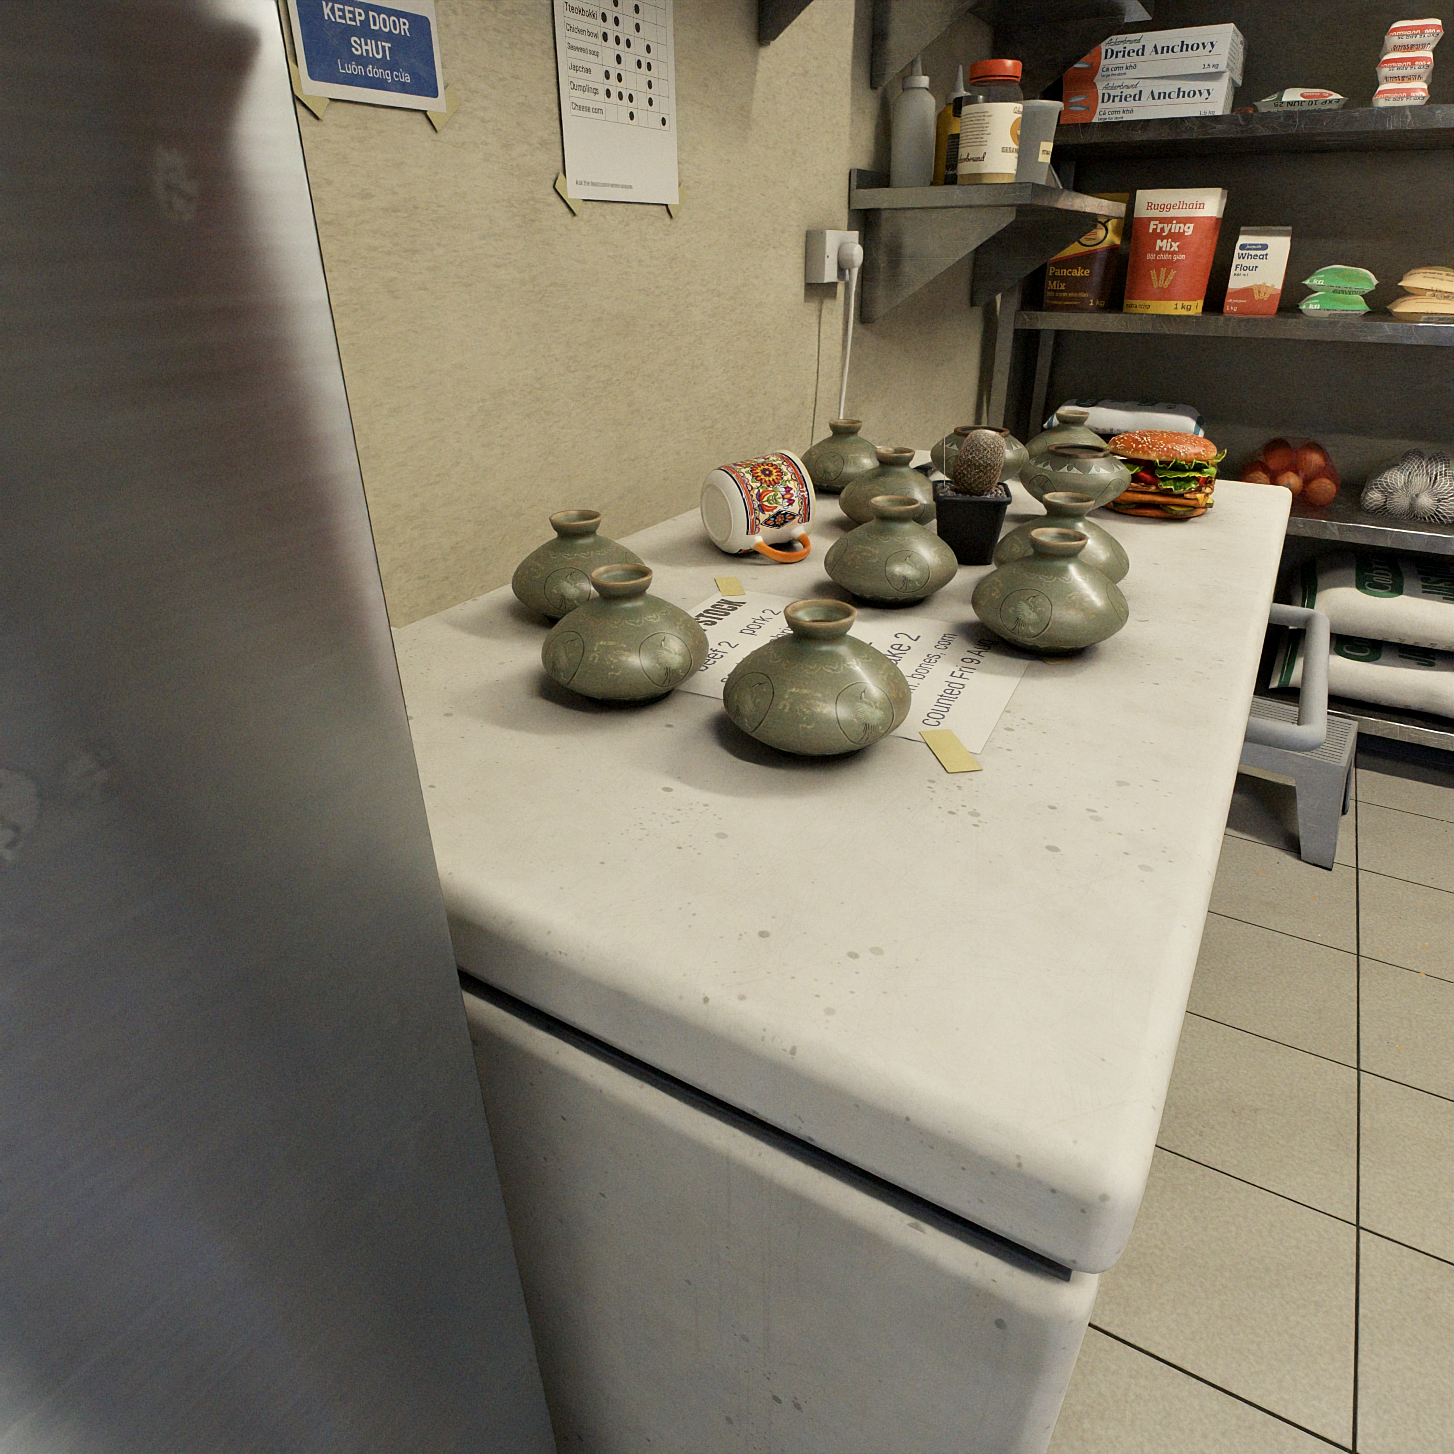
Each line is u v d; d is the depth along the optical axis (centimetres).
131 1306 27.9
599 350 105.8
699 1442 52.3
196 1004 27.7
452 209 84.0
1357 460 228.6
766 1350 43.8
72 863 23.6
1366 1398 96.9
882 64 143.8
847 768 51.8
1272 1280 109.1
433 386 87.0
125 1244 27.3
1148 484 97.5
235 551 25.6
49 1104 24.4
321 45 69.5
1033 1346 33.4
